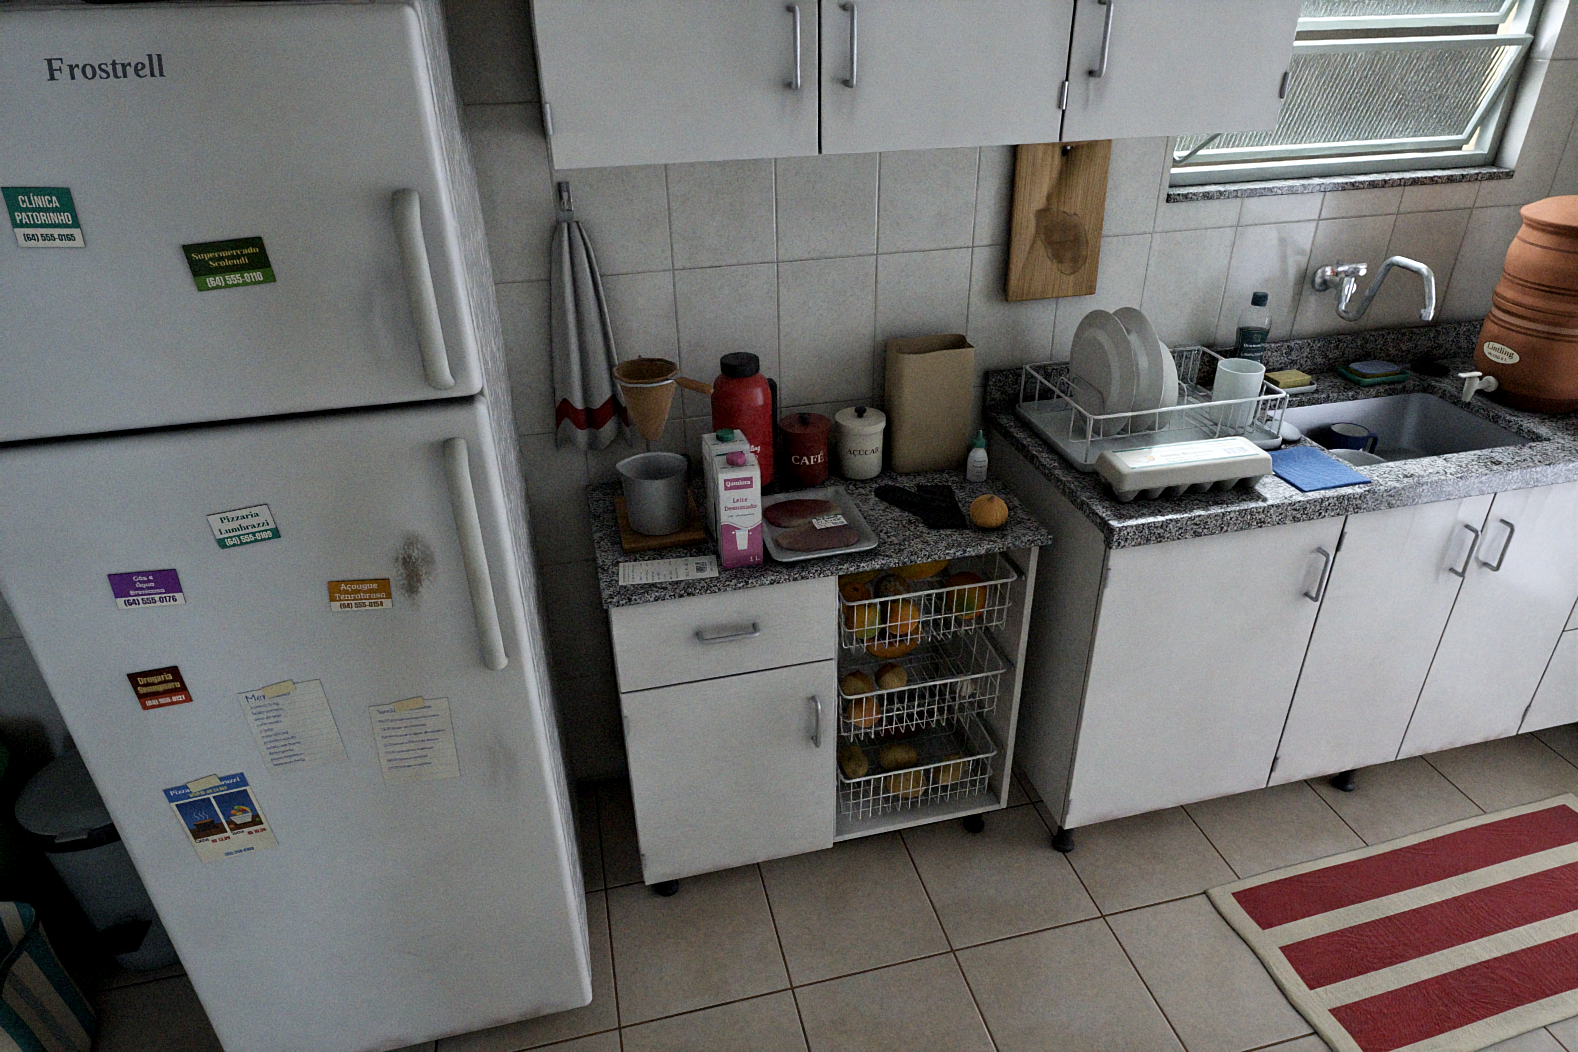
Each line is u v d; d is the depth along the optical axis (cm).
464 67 162.7
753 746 191.5
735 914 207.4
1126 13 153.2
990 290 204.5
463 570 133.8
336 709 139.3
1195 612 188.5
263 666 133.4
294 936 157.1
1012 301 203.3
